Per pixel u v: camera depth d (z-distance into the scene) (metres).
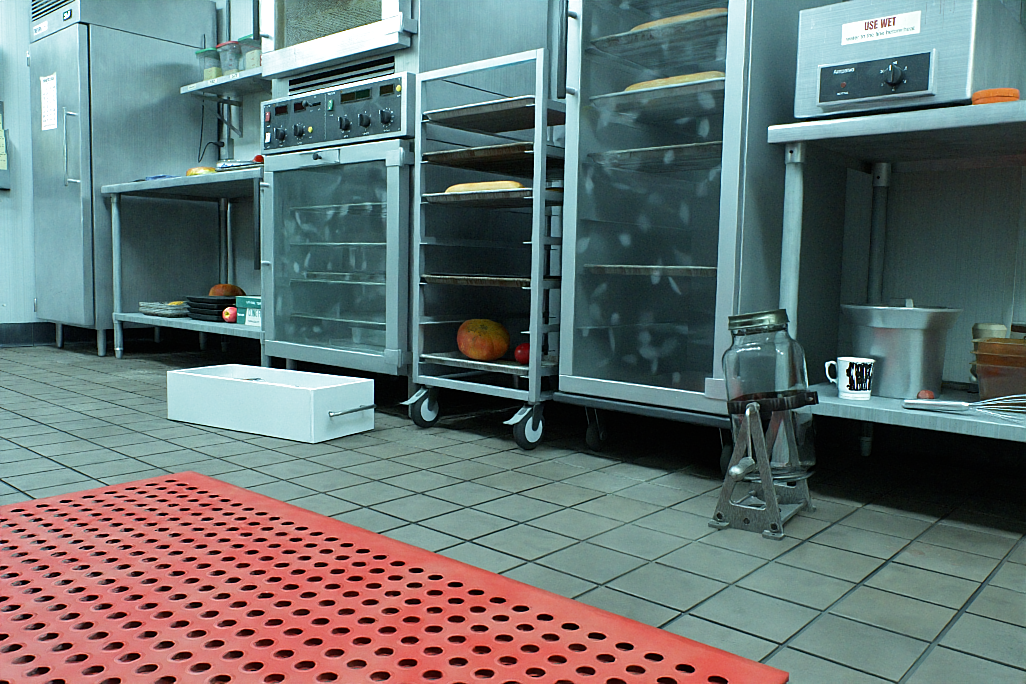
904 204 2.352
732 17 1.895
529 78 3.067
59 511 1.663
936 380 1.909
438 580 1.342
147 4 4.399
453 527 1.652
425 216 2.726
